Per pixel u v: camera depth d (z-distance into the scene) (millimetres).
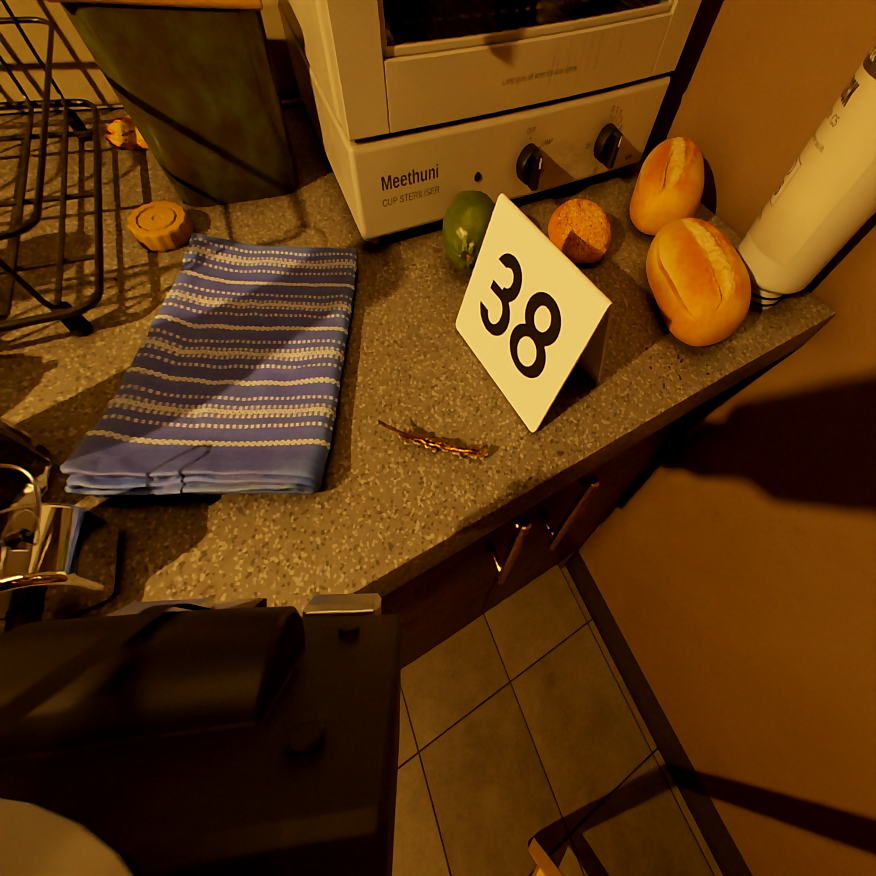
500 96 346
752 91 415
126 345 312
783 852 691
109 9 296
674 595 745
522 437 298
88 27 300
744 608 604
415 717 964
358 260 384
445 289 372
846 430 421
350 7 259
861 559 445
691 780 877
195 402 277
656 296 369
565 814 898
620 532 853
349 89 287
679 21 390
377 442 286
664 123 505
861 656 477
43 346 305
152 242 358
